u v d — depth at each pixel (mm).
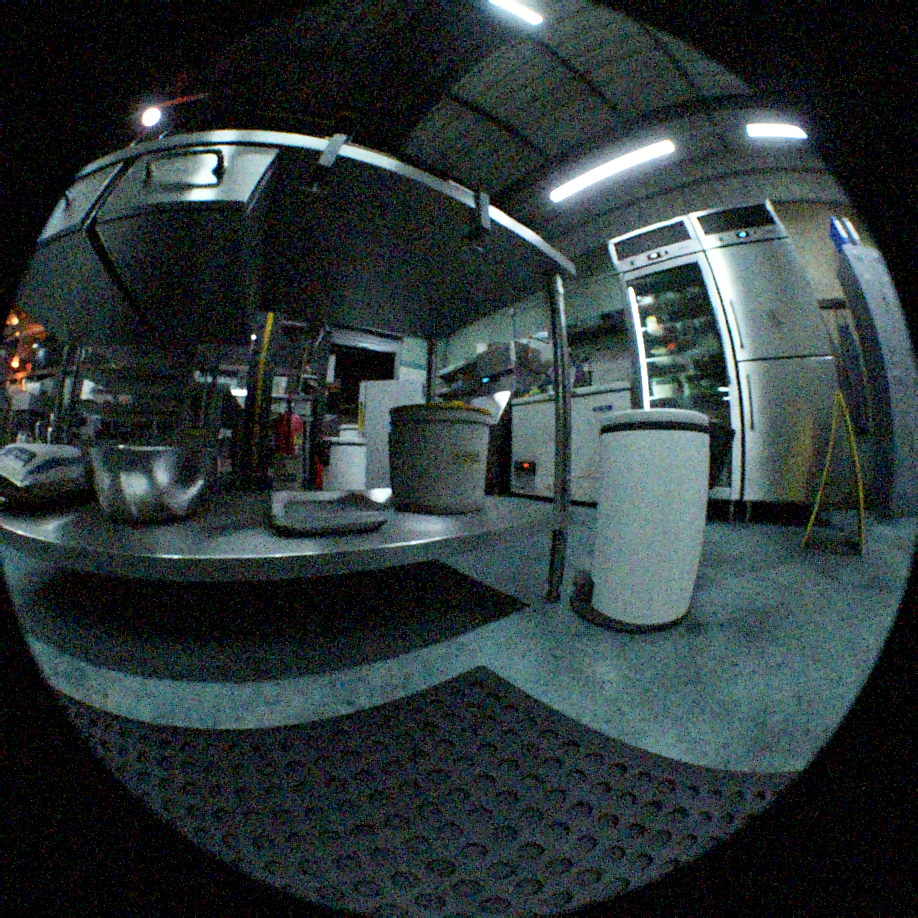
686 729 162
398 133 1650
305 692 281
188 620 342
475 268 642
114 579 316
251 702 224
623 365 2345
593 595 543
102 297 206
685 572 416
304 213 392
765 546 660
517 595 660
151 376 578
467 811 122
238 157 178
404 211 434
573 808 109
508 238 516
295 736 190
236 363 4669
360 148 286
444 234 512
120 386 582
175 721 117
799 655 140
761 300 832
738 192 936
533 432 2352
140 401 915
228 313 492
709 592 499
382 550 361
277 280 611
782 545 607
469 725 254
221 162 155
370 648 424
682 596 416
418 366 4470
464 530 462
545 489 2237
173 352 695
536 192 2519
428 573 804
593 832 67
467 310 877
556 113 1269
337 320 914
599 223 2368
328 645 411
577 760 175
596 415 1880
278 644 378
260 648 351
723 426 439
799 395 728
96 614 173
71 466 198
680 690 239
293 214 387
